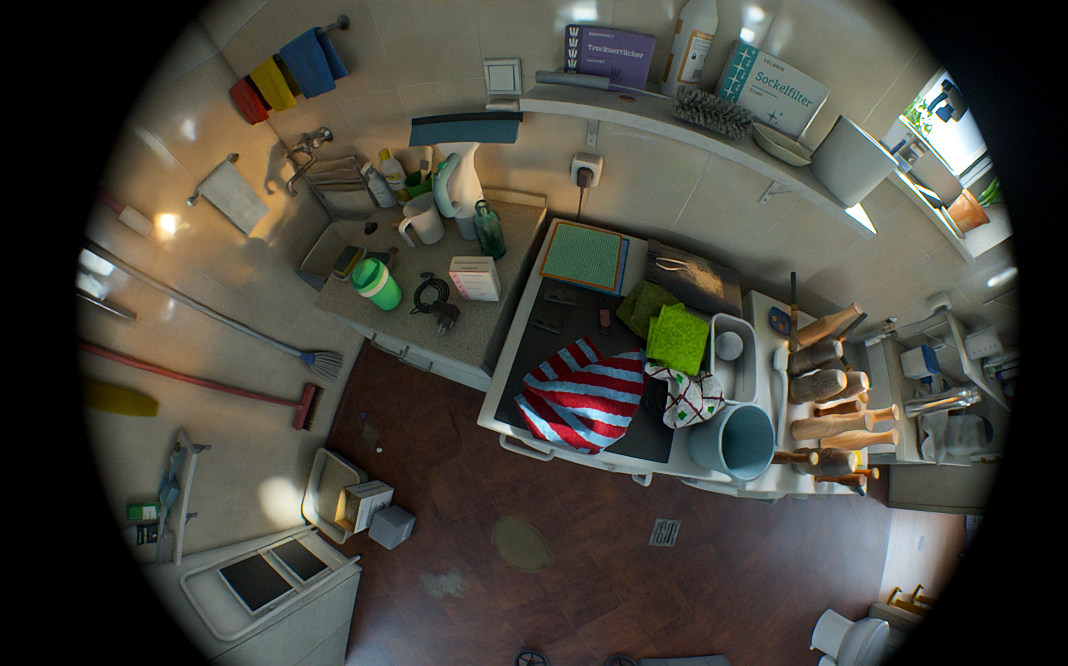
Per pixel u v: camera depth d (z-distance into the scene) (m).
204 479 0.423
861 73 0.121
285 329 0.853
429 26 0.272
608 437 0.444
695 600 0.848
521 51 0.319
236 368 0.614
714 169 0.431
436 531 1.044
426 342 0.542
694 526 1.037
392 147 0.586
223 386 0.539
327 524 0.941
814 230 0.420
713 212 0.532
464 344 0.541
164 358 0.315
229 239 0.498
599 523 1.079
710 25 0.166
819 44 0.131
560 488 1.155
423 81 0.391
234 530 0.503
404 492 1.117
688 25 0.175
